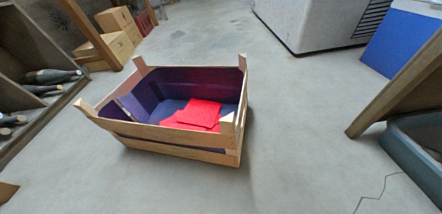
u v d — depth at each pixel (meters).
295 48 0.839
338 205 0.368
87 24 0.853
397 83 0.327
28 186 0.522
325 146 0.479
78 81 0.941
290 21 0.848
